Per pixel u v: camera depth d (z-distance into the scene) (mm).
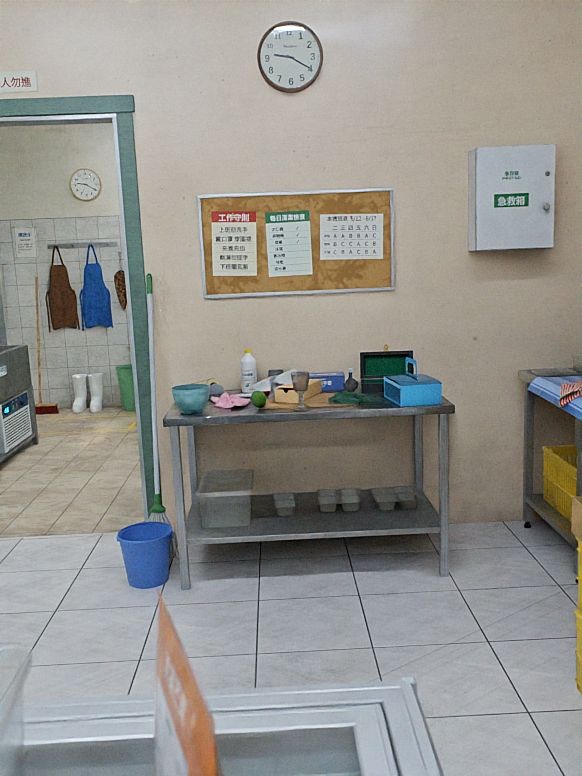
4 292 7051
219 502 3585
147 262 3516
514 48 3394
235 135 3425
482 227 3384
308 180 3470
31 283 7068
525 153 3332
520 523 3763
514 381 3670
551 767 1997
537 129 3460
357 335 3606
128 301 3539
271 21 3343
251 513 3412
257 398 3050
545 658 2523
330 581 3184
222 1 3323
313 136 3436
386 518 3276
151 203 3468
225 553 3535
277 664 2553
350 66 3387
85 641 2764
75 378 7068
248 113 3410
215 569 3356
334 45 3369
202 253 3498
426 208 3509
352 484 3740
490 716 2223
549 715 2217
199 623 2863
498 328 3620
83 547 3684
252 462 3704
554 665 2479
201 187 3462
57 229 6987
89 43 3338
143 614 2956
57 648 2723
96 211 6968
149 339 3498
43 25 3319
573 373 3426
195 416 3017
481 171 3340
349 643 2670
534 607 2883
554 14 3373
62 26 3322
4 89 3356
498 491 3769
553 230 3397
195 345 3592
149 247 3504
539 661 2506
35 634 2833
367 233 3509
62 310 7099
